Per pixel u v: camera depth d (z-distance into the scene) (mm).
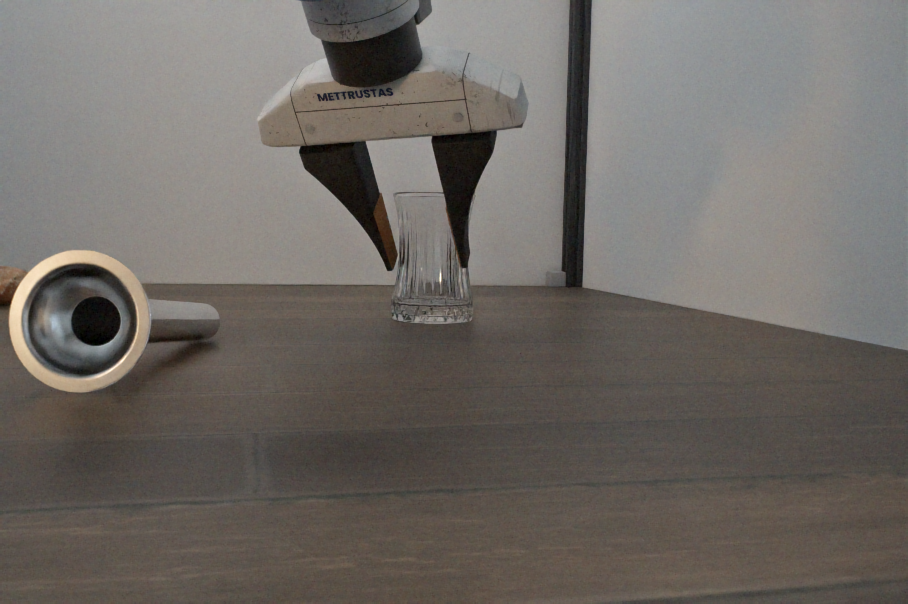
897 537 191
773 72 641
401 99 498
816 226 591
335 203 966
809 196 599
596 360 444
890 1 522
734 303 693
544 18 999
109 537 182
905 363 455
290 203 956
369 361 426
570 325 606
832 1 575
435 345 489
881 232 530
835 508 211
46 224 904
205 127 930
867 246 542
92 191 911
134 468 233
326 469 236
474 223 1003
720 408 329
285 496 212
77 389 334
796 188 613
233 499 209
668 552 180
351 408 316
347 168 541
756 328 611
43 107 894
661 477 235
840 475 240
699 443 273
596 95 976
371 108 506
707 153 735
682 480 232
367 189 558
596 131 976
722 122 711
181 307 431
